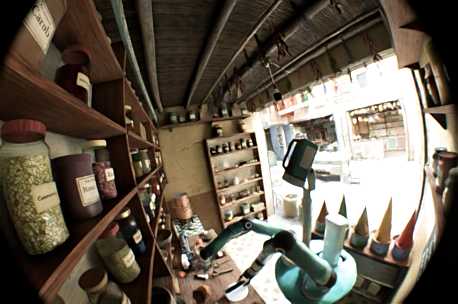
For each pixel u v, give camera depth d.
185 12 0.548
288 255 0.376
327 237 0.571
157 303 0.315
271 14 0.622
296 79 1.518
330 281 0.305
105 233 0.239
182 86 1.542
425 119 0.372
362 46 0.662
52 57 0.154
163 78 1.244
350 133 4.750
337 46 0.889
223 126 2.492
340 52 0.889
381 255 0.450
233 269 0.816
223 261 0.922
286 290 0.466
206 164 2.348
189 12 0.555
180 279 0.747
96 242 0.277
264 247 0.469
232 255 1.839
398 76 2.115
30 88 0.059
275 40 0.588
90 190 0.209
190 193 2.222
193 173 2.261
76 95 0.194
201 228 1.733
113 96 0.460
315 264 0.342
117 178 0.458
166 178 2.034
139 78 0.781
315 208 2.528
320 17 0.584
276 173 6.198
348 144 4.834
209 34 0.746
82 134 0.306
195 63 1.126
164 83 1.353
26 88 0.053
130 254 0.278
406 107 2.147
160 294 0.358
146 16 0.443
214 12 0.588
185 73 1.263
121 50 0.464
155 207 0.844
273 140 7.592
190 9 0.534
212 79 1.527
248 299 0.530
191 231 1.680
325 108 5.723
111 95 0.456
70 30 0.145
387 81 2.586
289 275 0.557
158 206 0.880
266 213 2.550
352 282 0.321
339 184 3.166
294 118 7.815
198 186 2.278
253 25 0.731
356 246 0.696
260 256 0.509
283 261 0.668
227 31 0.776
